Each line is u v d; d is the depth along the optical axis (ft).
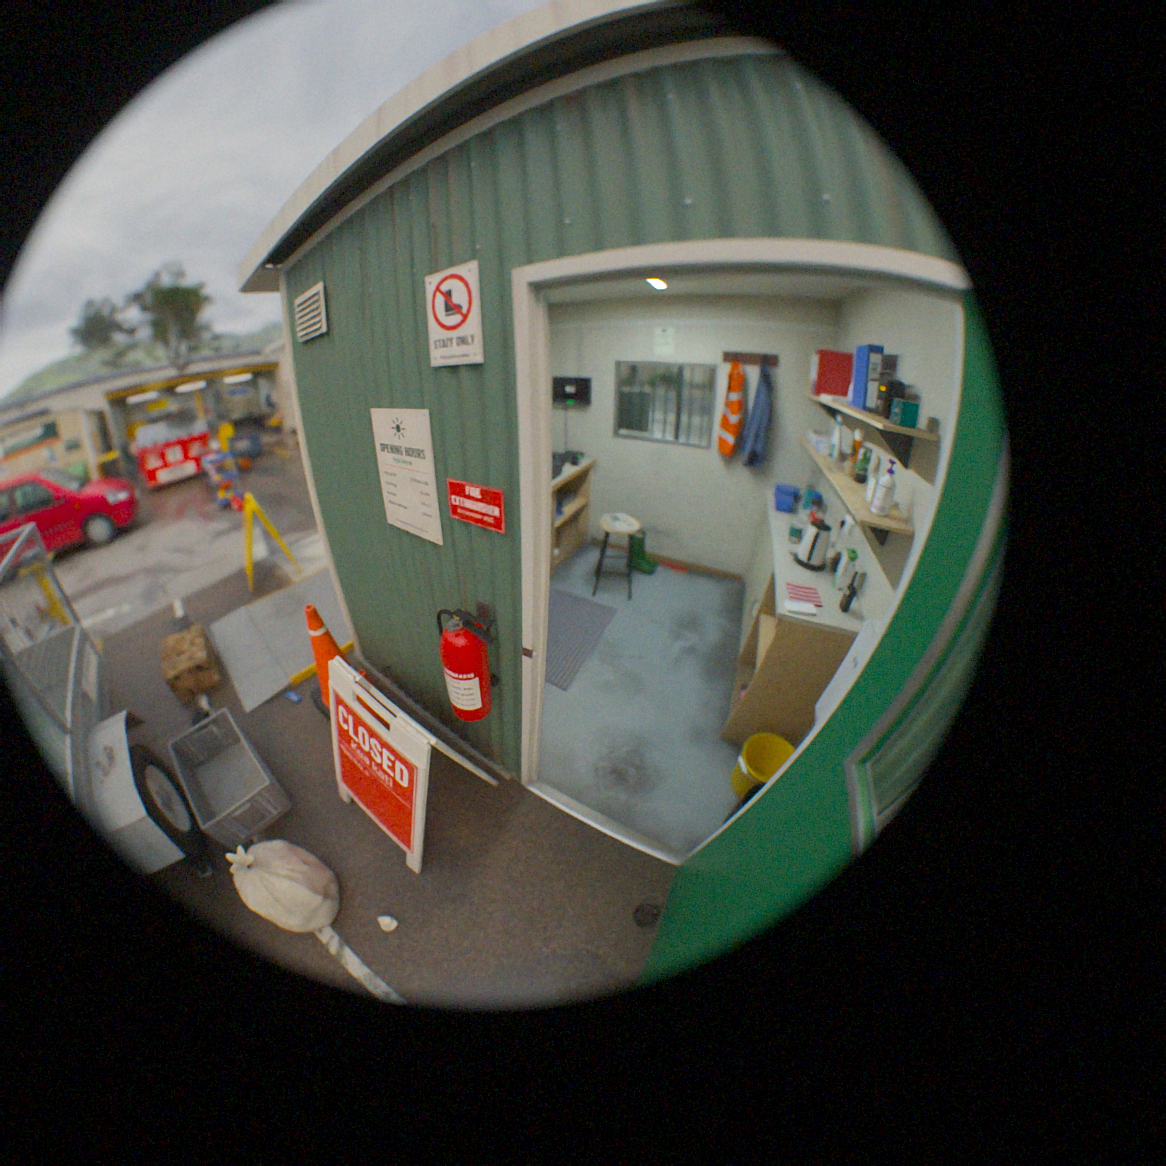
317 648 5.181
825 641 3.147
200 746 4.005
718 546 8.756
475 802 4.082
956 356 0.748
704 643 6.668
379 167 2.940
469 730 4.756
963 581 0.613
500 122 1.760
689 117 1.131
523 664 3.326
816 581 3.919
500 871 3.048
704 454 8.405
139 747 2.805
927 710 0.905
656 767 4.265
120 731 2.497
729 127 1.024
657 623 7.558
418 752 2.809
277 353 38.493
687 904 1.769
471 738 4.838
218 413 41.192
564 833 3.507
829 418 6.008
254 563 11.045
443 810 3.955
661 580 9.166
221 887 2.113
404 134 2.371
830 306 5.236
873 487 2.921
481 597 3.437
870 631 2.207
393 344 3.198
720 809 3.296
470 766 3.509
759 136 0.957
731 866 1.562
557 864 3.078
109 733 2.389
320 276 3.741
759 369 6.563
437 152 2.144
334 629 7.816
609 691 5.931
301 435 5.362
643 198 1.474
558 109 1.500
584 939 2.015
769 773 3.452
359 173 2.945
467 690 3.208
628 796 3.899
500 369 2.532
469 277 2.357
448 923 2.342
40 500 10.641
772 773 3.391
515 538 2.881
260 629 7.623
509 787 4.304
